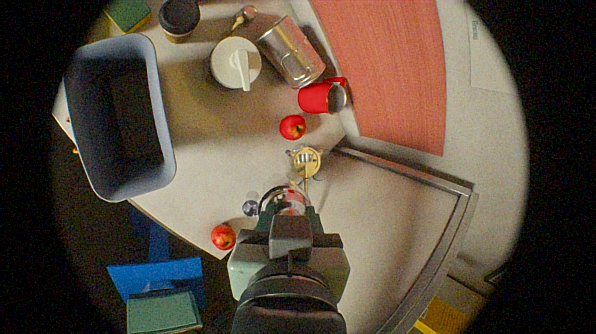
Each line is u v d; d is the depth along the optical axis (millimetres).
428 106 323
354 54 378
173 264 547
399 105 386
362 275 322
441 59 233
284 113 463
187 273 590
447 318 268
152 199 335
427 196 362
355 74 422
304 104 455
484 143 257
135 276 464
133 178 221
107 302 934
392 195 416
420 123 370
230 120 390
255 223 517
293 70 355
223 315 1584
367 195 454
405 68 307
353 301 292
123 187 201
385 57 324
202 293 655
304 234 126
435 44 223
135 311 361
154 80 182
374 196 441
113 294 972
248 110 407
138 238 1064
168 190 352
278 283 94
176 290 513
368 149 613
